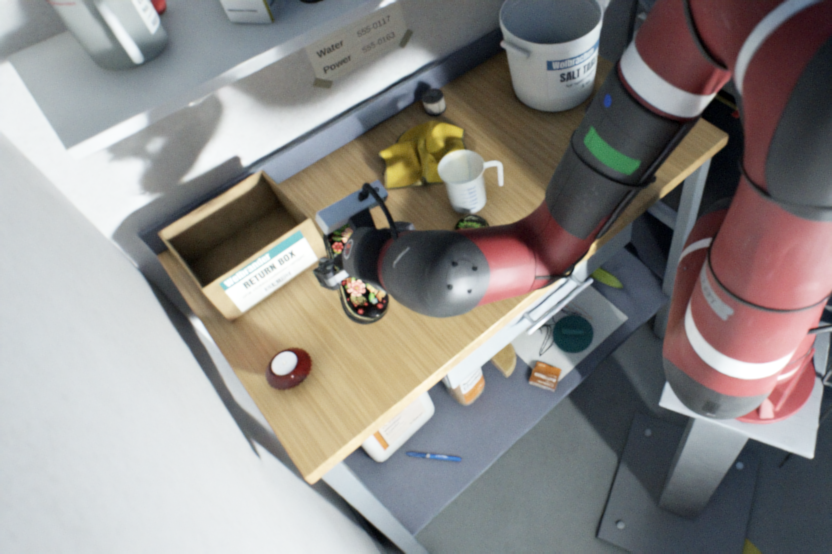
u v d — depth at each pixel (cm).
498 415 160.9
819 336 107.8
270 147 123.6
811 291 47.8
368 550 140.0
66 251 76.1
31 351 45.3
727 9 42.5
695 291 58.0
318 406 98.1
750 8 40.4
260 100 116.2
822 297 49.5
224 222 115.0
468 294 64.9
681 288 74.0
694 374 63.1
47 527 31.7
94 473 40.9
